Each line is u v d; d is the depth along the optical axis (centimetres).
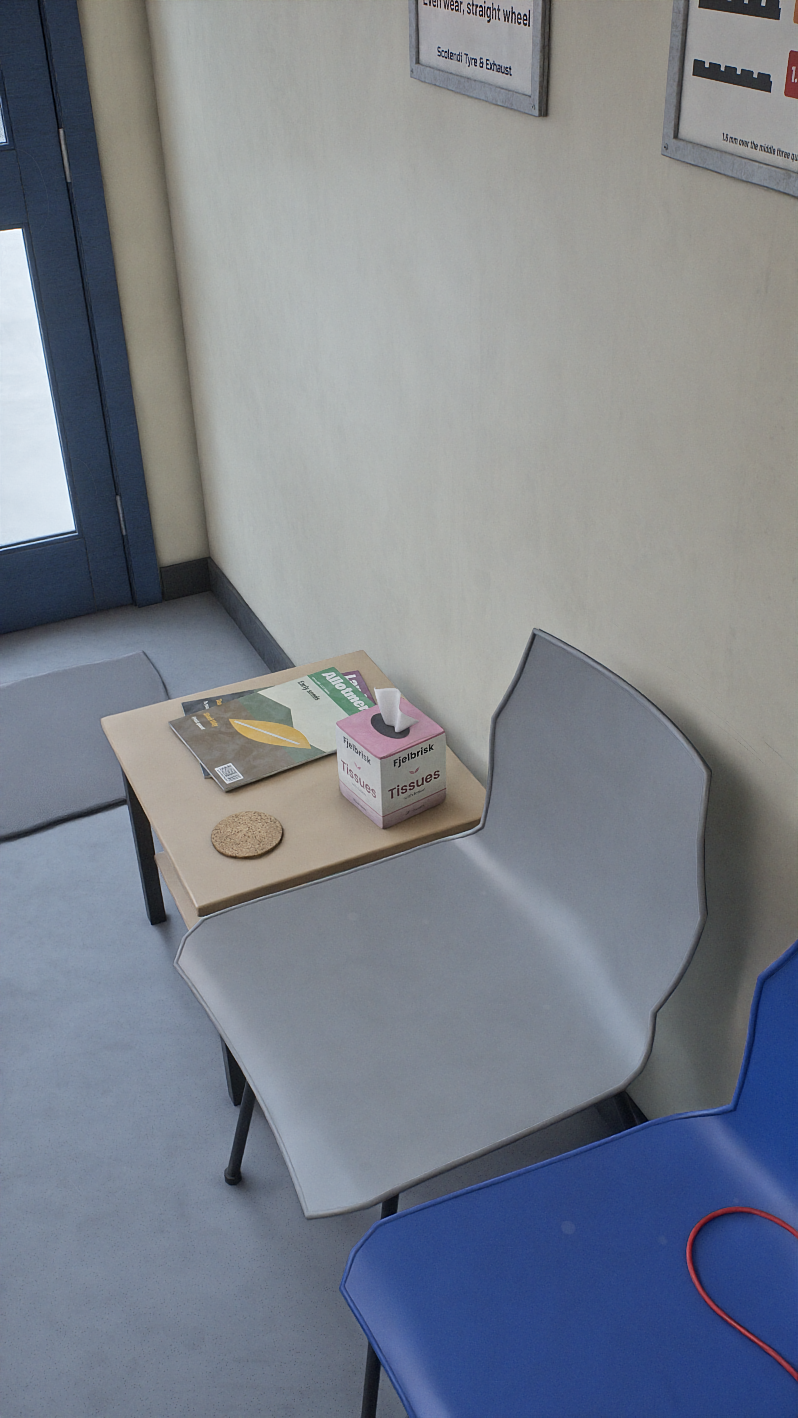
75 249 279.7
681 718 149.4
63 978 221.9
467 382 176.4
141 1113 198.1
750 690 135.9
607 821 152.7
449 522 193.3
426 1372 117.5
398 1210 183.2
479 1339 119.4
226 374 276.7
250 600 305.8
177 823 188.5
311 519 250.5
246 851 182.0
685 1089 171.6
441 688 212.7
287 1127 140.8
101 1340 168.5
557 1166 132.7
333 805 191.0
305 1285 174.1
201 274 274.6
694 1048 166.6
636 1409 114.7
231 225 248.8
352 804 191.1
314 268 216.0
